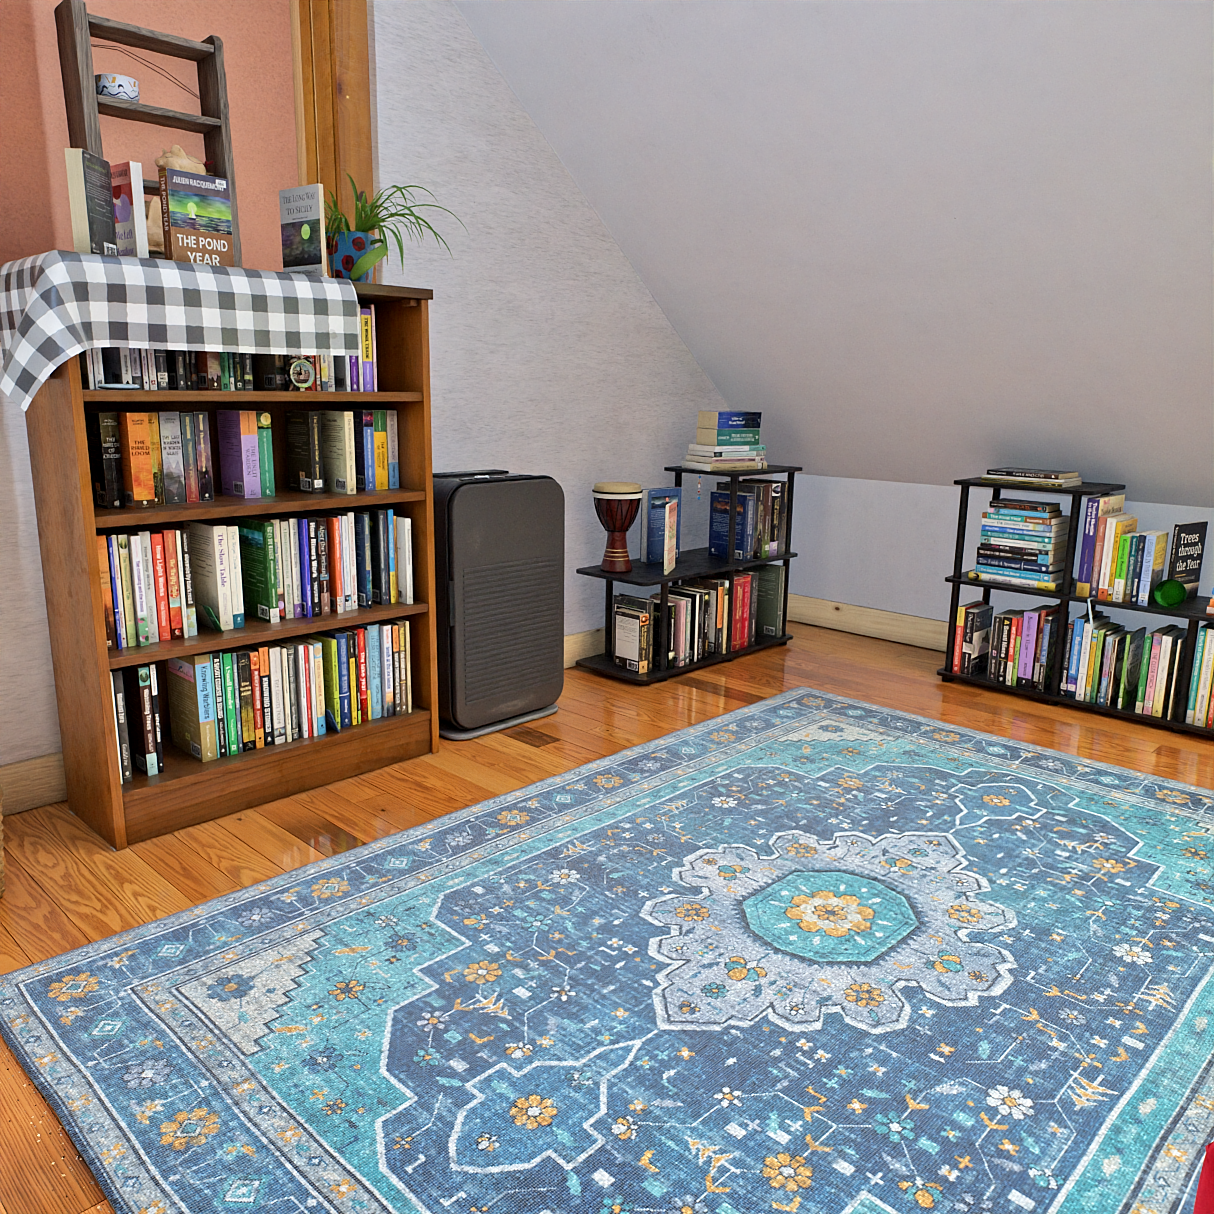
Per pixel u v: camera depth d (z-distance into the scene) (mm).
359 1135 1146
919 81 2020
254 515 2105
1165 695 2599
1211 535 2747
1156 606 2582
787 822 1990
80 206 1663
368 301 2202
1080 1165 1116
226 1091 1213
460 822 1962
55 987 1413
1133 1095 1229
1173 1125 1179
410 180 2428
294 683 2095
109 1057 1269
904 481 3360
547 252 2776
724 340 3139
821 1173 1100
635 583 2820
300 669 2098
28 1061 1260
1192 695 2537
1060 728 2593
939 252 2395
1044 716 2687
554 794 2106
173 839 1894
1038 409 2721
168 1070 1249
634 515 2930
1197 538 2651
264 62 2296
